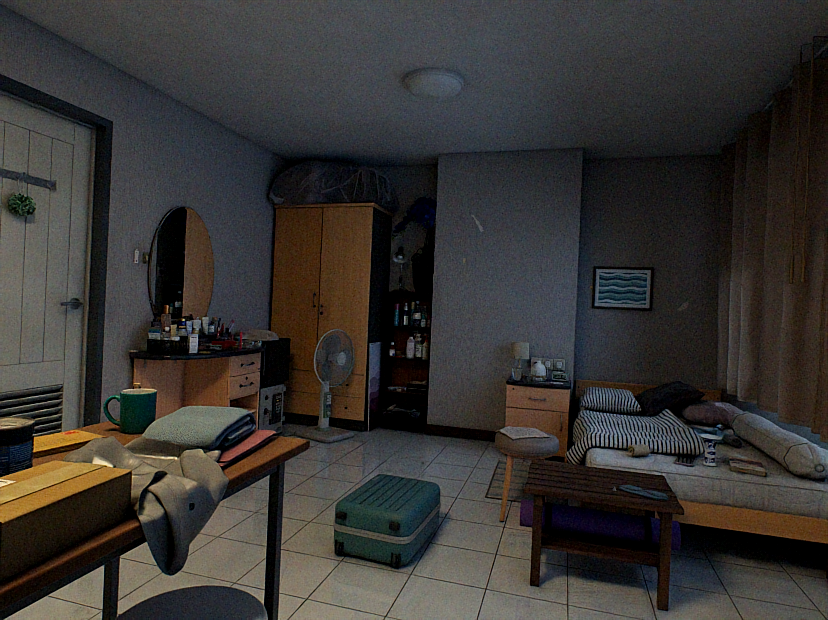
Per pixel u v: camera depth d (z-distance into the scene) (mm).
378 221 4492
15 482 704
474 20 2345
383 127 3808
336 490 2975
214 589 1104
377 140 4114
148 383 3263
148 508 787
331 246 4449
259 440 1165
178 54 2800
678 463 2377
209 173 3797
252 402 3807
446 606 1866
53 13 2441
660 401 3456
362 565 2133
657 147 3987
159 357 3026
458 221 4342
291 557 2174
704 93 2998
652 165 4228
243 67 2923
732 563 2293
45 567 623
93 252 2953
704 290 4112
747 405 3502
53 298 2785
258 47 2683
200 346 3436
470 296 4306
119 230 3060
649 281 4217
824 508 2159
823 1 2096
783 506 2199
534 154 4174
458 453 3845
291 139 4185
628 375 4261
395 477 2574
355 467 3409
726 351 3556
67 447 1081
